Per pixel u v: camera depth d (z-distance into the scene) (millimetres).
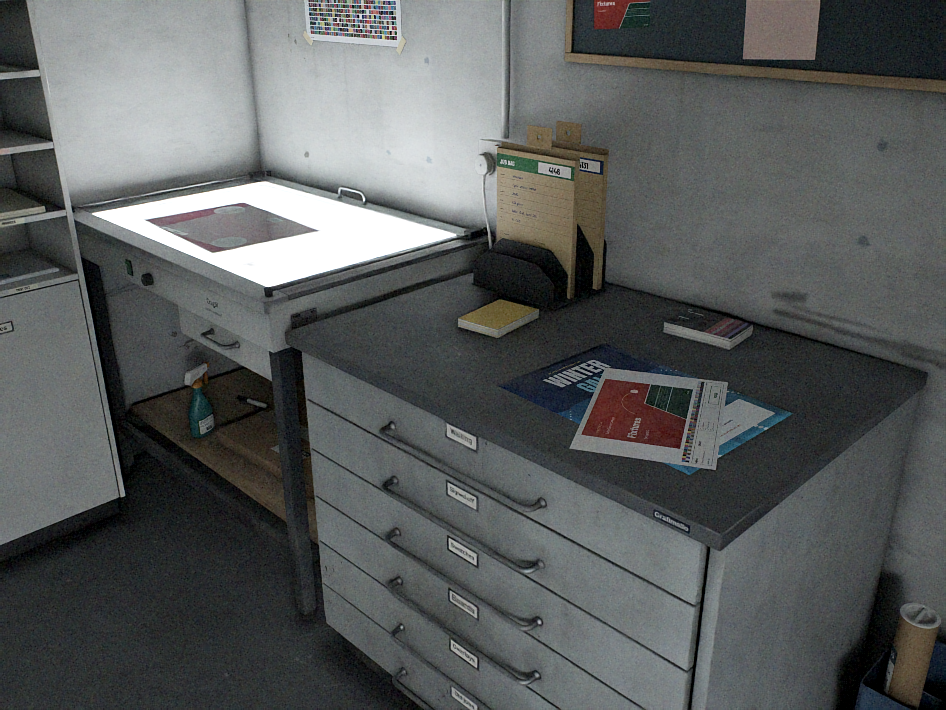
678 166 1940
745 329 1800
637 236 2072
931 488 1740
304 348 1826
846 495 1541
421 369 1687
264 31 2905
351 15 2568
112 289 2893
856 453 1516
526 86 2182
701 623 1302
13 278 2365
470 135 2367
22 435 2445
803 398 1563
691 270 1992
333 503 1956
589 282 2051
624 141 2022
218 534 2671
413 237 2374
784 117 1739
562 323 1900
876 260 1690
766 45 1710
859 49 1593
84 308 2470
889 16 1542
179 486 2921
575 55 2030
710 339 1782
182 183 2963
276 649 2217
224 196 2817
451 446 1588
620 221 2094
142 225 2503
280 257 2216
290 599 2393
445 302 2025
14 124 2452
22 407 2424
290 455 2106
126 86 2744
